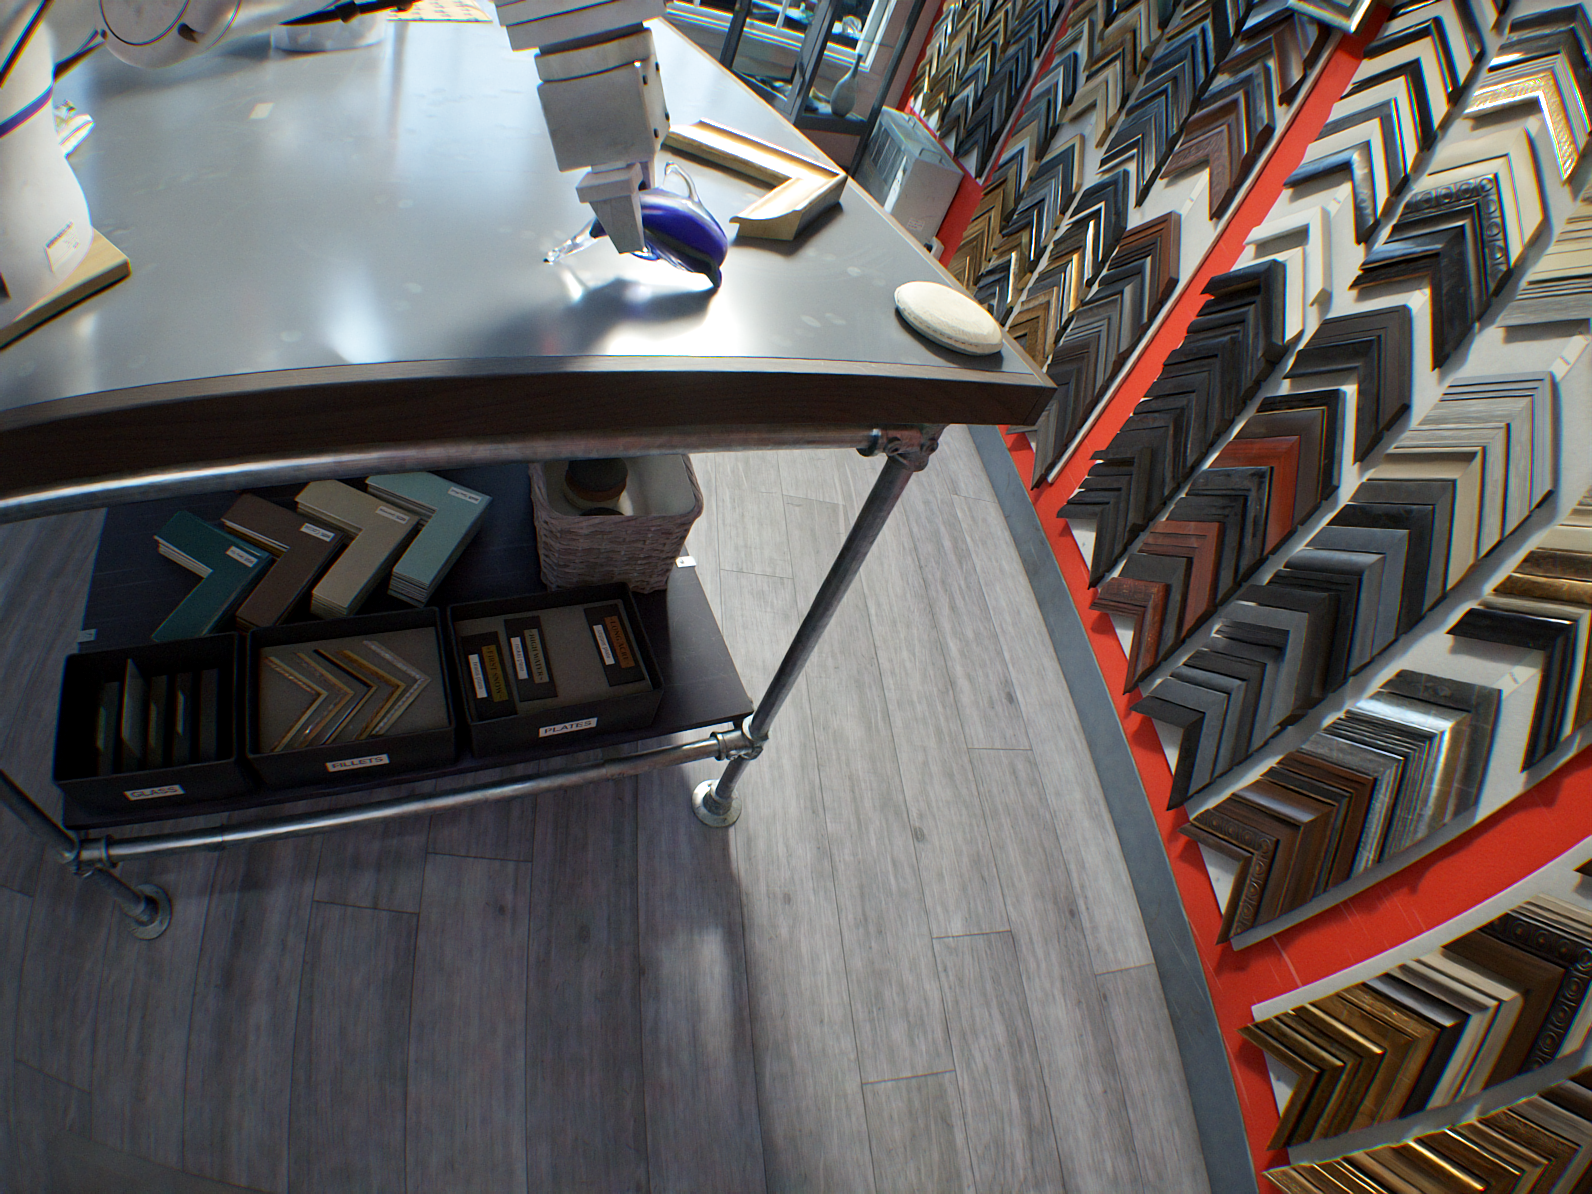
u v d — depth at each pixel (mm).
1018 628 1685
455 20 859
